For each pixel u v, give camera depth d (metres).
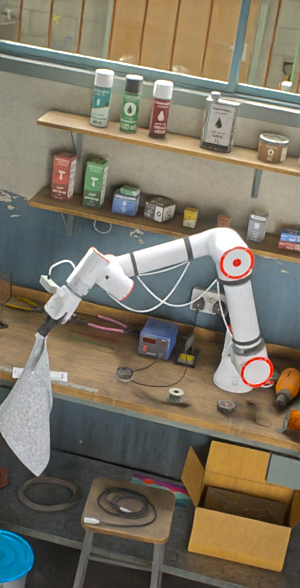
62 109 4.041
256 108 3.855
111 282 3.523
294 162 3.826
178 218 4.041
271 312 4.147
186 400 3.790
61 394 3.817
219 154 3.793
